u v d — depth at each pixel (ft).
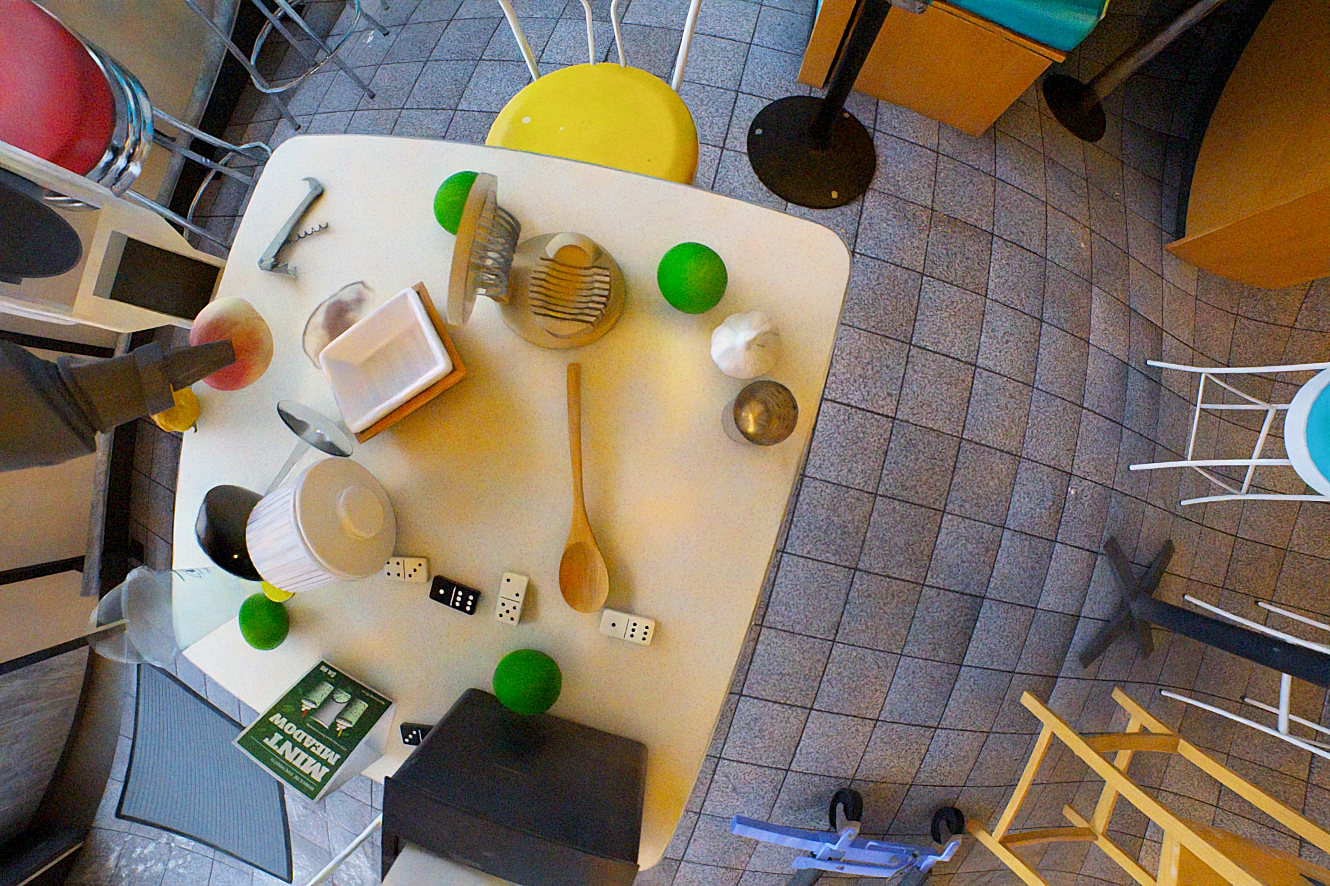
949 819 3.517
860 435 3.724
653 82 2.274
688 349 1.318
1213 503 3.548
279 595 1.226
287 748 1.029
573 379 1.299
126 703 4.105
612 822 0.964
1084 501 3.641
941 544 3.705
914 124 3.664
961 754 3.709
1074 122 3.536
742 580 1.319
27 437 0.641
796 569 3.755
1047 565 3.664
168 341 3.992
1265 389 3.504
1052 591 3.663
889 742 3.737
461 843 0.858
